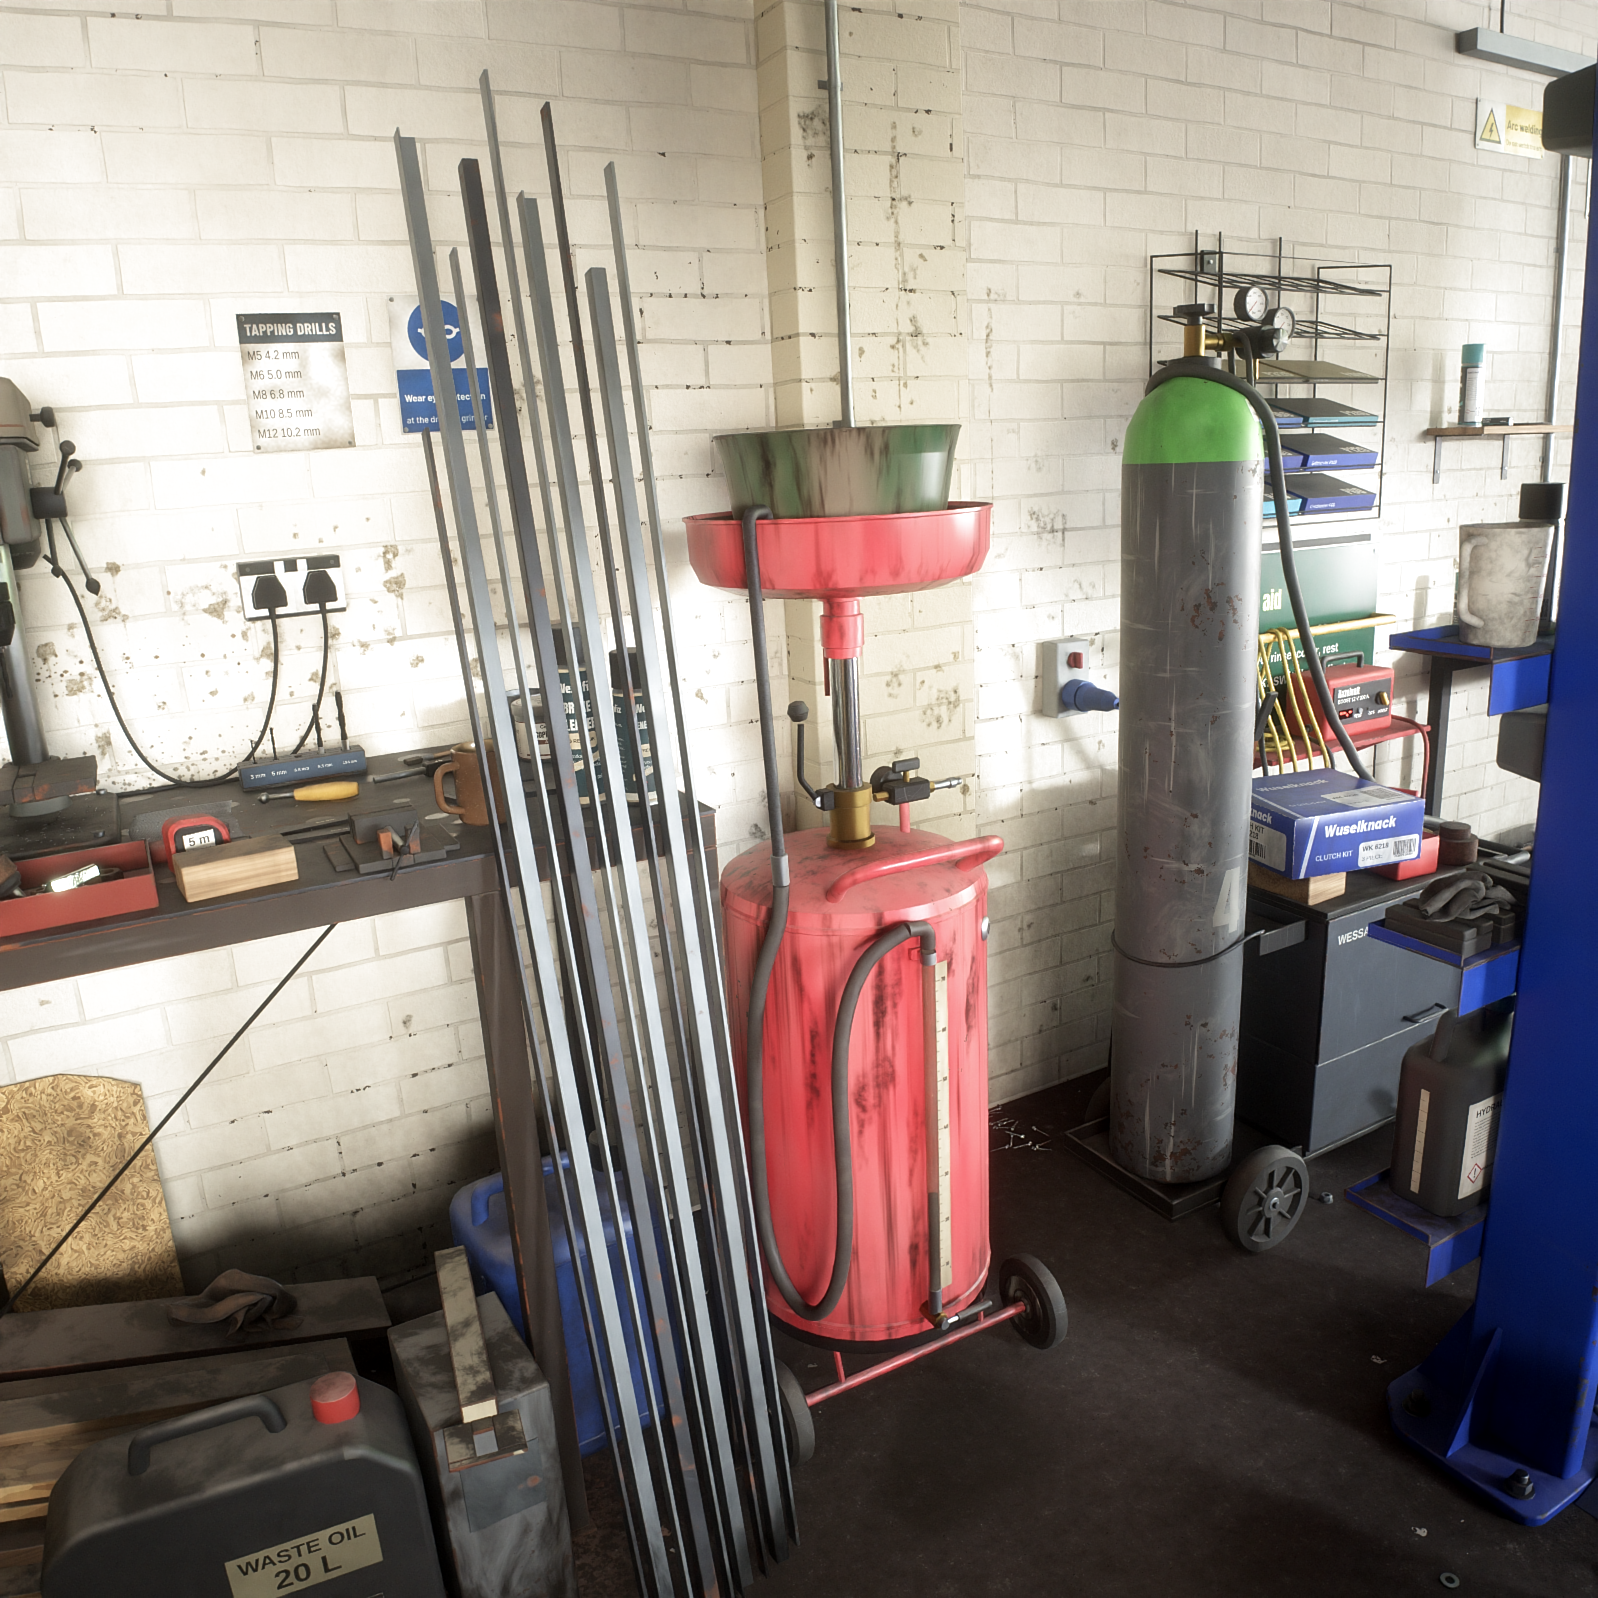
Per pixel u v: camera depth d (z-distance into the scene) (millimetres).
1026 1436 1861
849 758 1787
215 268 1740
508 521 2024
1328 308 2825
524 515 1448
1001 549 2514
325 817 1636
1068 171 2405
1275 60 2601
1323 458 2628
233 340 1772
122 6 1613
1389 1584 1561
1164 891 2132
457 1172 2218
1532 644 1565
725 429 2173
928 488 1618
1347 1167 2507
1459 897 1626
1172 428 1940
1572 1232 1616
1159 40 2445
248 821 1637
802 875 1745
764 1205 1829
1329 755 2814
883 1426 1897
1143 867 2148
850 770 1792
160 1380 1579
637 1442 1505
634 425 2092
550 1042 1458
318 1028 2043
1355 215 2809
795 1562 1659
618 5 1931
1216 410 1927
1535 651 1515
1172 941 2149
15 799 1453
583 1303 1457
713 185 2070
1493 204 3039
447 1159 2203
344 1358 1720
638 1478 1504
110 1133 1880
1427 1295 2109
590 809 1614
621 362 2059
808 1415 1770
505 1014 1508
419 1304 2096
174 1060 1940
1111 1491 1748
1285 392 2812
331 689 1943
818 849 1821
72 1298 1844
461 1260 1705
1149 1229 2349
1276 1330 2053
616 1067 1496
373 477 1908
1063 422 2524
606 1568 1660
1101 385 2551
